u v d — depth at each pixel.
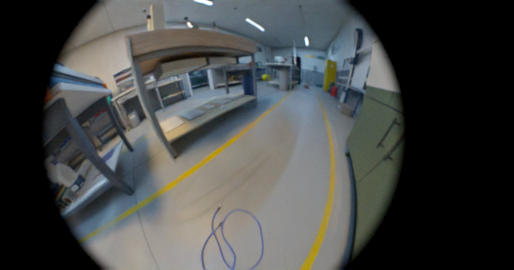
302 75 5.235
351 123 0.680
